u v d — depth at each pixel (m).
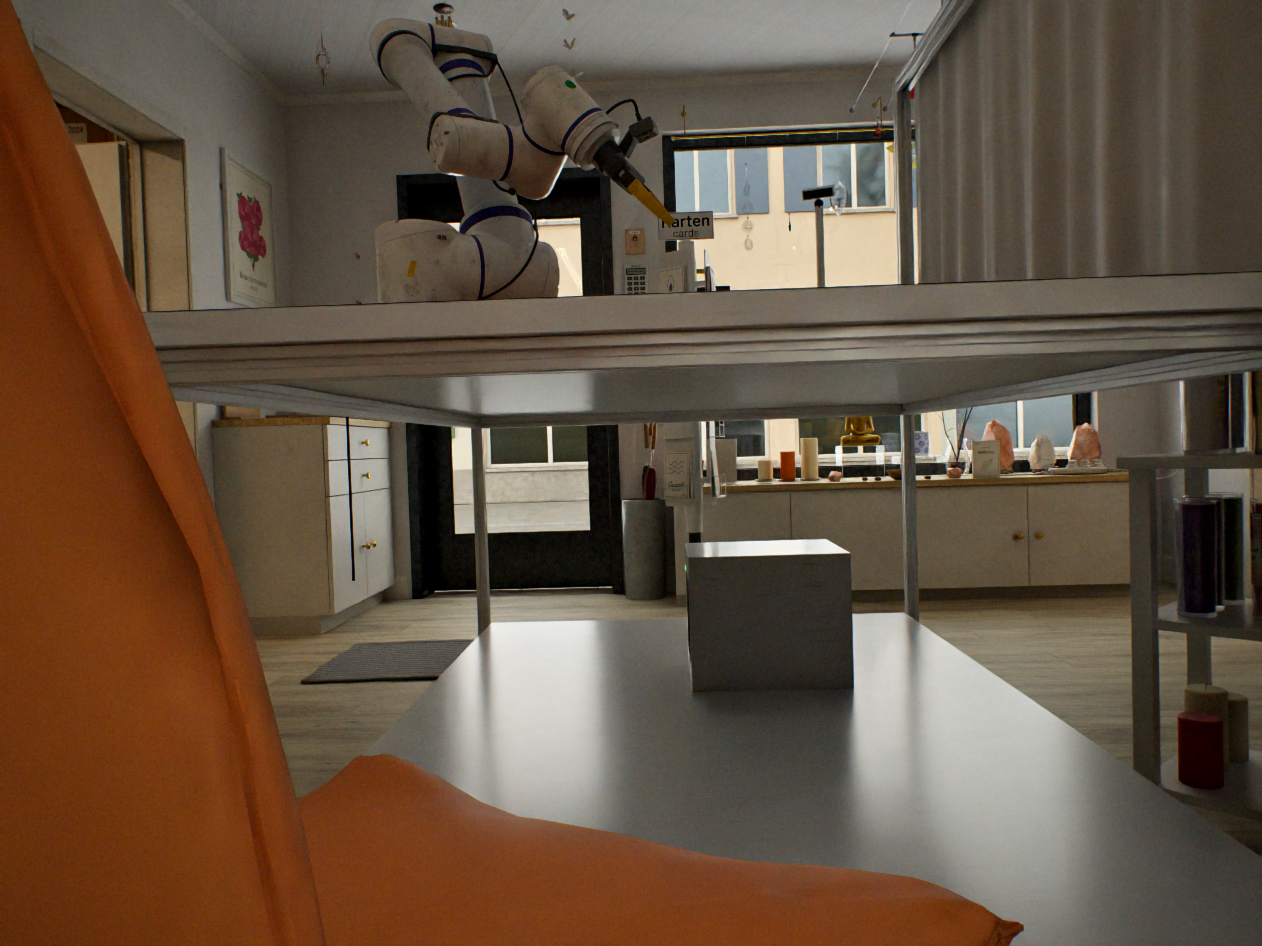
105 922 0.068
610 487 4.612
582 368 0.814
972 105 2.181
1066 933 0.931
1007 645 3.223
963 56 2.211
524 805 1.312
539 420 2.676
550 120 1.613
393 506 4.671
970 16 2.172
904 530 2.664
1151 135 1.393
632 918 0.445
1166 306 0.786
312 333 0.810
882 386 1.753
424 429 4.793
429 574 4.806
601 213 4.576
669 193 4.648
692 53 4.259
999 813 1.233
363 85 4.509
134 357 0.070
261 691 0.080
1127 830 1.168
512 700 1.867
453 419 2.346
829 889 0.478
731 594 1.882
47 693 0.064
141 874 0.071
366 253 4.640
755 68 4.451
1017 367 1.374
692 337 0.810
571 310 0.803
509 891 0.476
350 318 0.809
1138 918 0.956
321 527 3.794
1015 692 1.811
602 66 4.372
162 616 0.072
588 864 0.505
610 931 0.434
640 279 4.562
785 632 1.880
